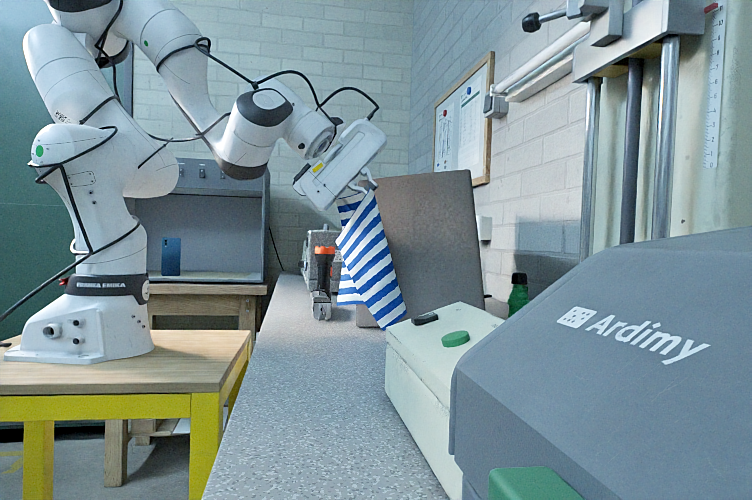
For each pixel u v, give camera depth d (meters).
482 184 1.620
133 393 0.693
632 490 0.077
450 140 1.927
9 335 2.543
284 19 2.555
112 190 0.794
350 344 0.782
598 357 0.113
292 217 2.597
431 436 0.355
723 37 0.333
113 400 0.685
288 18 2.558
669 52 0.349
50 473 1.031
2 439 2.455
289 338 0.814
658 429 0.085
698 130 0.352
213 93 2.512
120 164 0.805
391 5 2.642
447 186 1.009
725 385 0.084
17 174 2.522
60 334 0.796
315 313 1.008
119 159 0.802
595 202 0.467
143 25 0.895
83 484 2.040
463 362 0.157
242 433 0.418
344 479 0.344
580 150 1.072
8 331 2.542
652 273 0.131
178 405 0.696
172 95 0.958
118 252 0.816
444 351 0.394
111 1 0.895
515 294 1.103
